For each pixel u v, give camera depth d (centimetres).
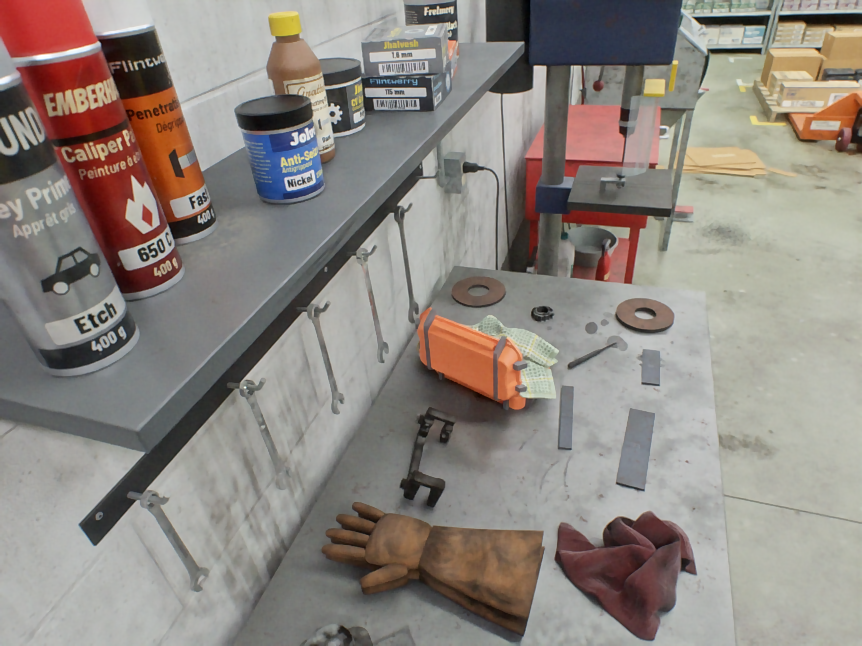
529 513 99.3
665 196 176.9
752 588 175.6
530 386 117.4
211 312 44.3
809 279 310.7
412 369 133.1
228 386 80.8
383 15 113.5
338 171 67.5
